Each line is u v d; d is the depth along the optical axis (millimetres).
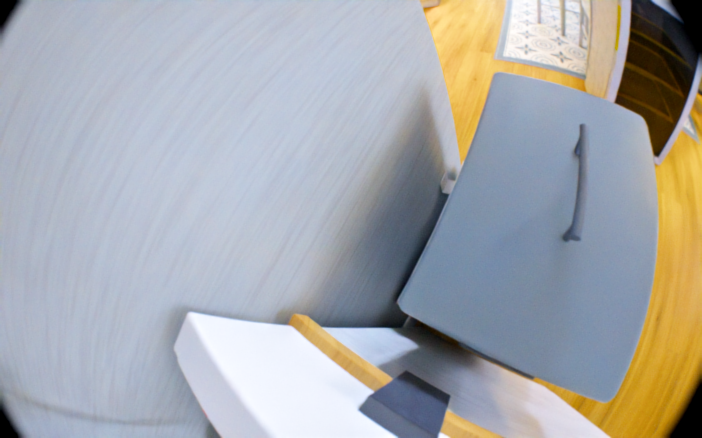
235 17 123
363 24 212
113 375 117
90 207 96
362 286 409
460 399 223
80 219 91
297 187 231
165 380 165
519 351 151
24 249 53
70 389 73
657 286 328
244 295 222
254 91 163
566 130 194
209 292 189
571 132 190
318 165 242
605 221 143
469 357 591
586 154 147
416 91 337
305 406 118
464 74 1223
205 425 219
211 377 112
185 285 169
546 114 214
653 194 106
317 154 236
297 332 236
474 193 230
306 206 249
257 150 185
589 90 697
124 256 123
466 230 220
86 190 91
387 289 507
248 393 103
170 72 110
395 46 264
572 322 134
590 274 139
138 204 124
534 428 160
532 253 179
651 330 283
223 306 205
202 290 183
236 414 94
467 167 245
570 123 193
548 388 488
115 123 95
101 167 97
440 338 753
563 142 193
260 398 105
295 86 188
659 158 390
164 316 158
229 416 95
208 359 119
